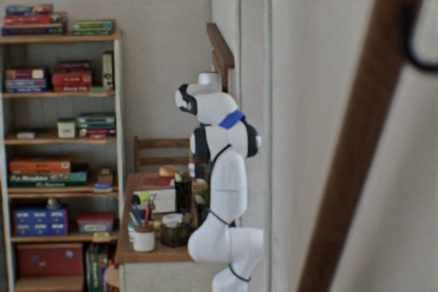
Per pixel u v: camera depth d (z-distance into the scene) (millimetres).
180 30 5261
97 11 5213
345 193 948
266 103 2197
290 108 1855
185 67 5305
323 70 1441
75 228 5250
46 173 5042
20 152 5321
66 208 5132
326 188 970
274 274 2211
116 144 5342
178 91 3347
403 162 948
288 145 1899
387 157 1020
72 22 5218
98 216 5207
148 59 5284
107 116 5030
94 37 4876
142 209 3708
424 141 866
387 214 1024
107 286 5188
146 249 3517
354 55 1193
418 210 891
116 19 5229
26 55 5211
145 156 5397
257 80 3186
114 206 5416
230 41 3666
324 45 1426
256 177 3255
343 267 1299
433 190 838
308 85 1604
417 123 890
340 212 982
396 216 982
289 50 1850
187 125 5373
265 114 2211
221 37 4068
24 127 5293
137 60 5282
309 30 1577
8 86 4929
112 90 4981
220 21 4364
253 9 3136
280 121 2031
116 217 5430
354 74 805
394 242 992
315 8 1505
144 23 5242
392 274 1002
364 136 855
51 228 5108
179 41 5273
